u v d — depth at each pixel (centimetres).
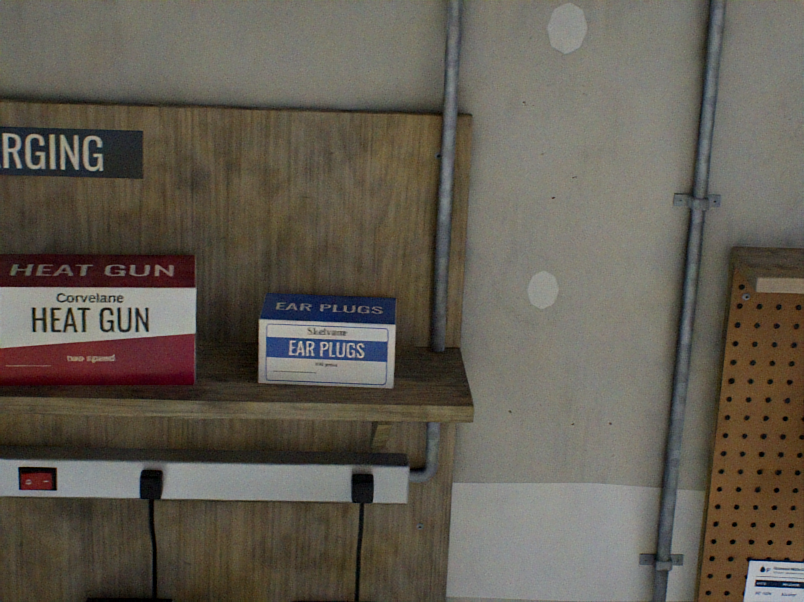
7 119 202.1
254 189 206.2
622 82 206.3
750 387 217.0
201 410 193.4
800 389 217.4
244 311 211.0
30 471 211.5
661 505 224.3
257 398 194.3
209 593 223.0
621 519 224.6
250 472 213.3
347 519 220.6
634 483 223.1
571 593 227.7
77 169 204.3
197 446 216.4
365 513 220.4
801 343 215.5
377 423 201.3
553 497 223.2
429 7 202.3
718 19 202.3
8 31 200.8
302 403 193.8
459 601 227.3
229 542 220.8
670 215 211.8
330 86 204.7
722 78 206.7
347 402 194.3
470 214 210.6
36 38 201.2
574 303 214.9
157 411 193.2
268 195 206.5
